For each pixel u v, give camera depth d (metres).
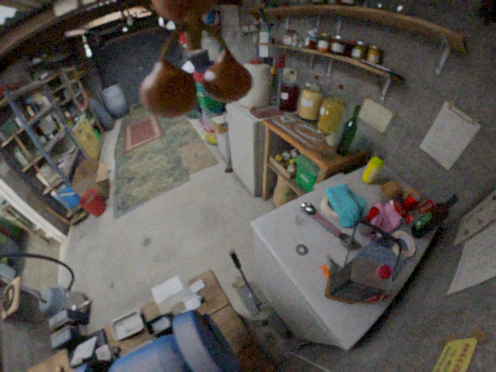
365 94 0.845
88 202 1.396
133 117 3.028
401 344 0.359
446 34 0.245
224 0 0.638
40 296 0.587
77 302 0.865
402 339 0.376
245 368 0.366
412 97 0.635
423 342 0.292
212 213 1.677
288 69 1.181
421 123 0.674
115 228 1.466
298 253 0.588
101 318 0.985
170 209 1.661
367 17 0.461
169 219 1.594
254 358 0.382
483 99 0.349
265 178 1.550
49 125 1.101
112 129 2.732
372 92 0.802
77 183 1.233
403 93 0.662
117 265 1.266
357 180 0.838
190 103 0.133
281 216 0.669
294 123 1.106
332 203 0.677
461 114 0.473
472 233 0.453
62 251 1.203
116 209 1.589
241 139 1.388
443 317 0.301
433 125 0.623
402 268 0.585
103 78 2.449
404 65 0.560
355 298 0.445
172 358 0.216
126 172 1.933
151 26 2.205
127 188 1.772
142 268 1.295
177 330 0.223
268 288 1.002
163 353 0.217
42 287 0.923
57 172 1.001
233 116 1.301
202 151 2.224
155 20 2.130
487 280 0.238
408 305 0.524
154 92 0.106
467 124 0.472
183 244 1.468
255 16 0.943
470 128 0.468
